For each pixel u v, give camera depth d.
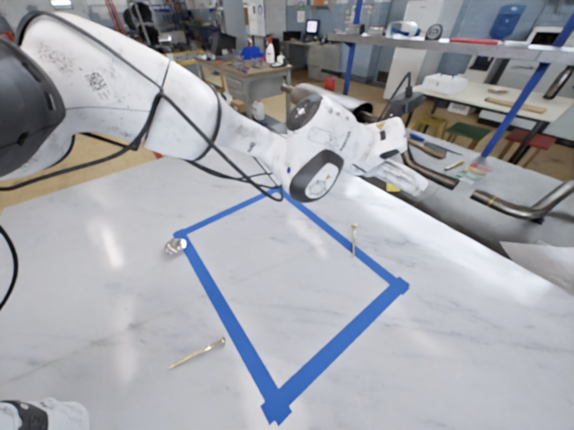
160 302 0.603
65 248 0.751
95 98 0.213
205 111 0.263
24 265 0.704
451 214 0.914
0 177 0.178
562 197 0.806
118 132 0.245
